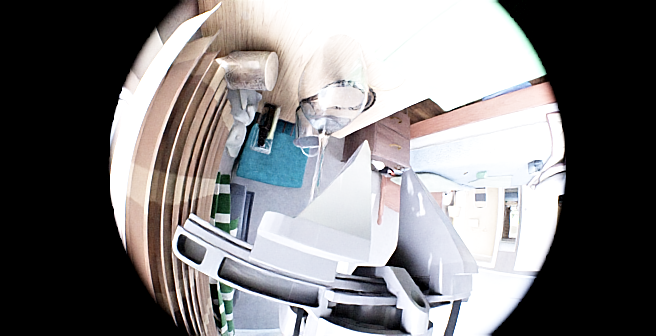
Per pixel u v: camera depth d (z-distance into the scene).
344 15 0.133
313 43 0.178
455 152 0.941
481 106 0.775
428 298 0.051
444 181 1.242
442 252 0.066
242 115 0.280
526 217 1.496
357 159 0.074
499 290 1.181
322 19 0.141
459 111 0.927
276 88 0.288
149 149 0.066
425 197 0.090
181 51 0.082
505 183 1.082
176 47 0.055
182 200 0.116
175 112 0.093
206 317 0.139
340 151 1.360
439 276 0.060
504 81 0.119
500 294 1.080
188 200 0.134
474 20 0.074
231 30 0.146
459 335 0.697
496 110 0.679
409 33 0.115
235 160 0.924
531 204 1.468
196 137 0.130
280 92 0.301
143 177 0.062
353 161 0.071
